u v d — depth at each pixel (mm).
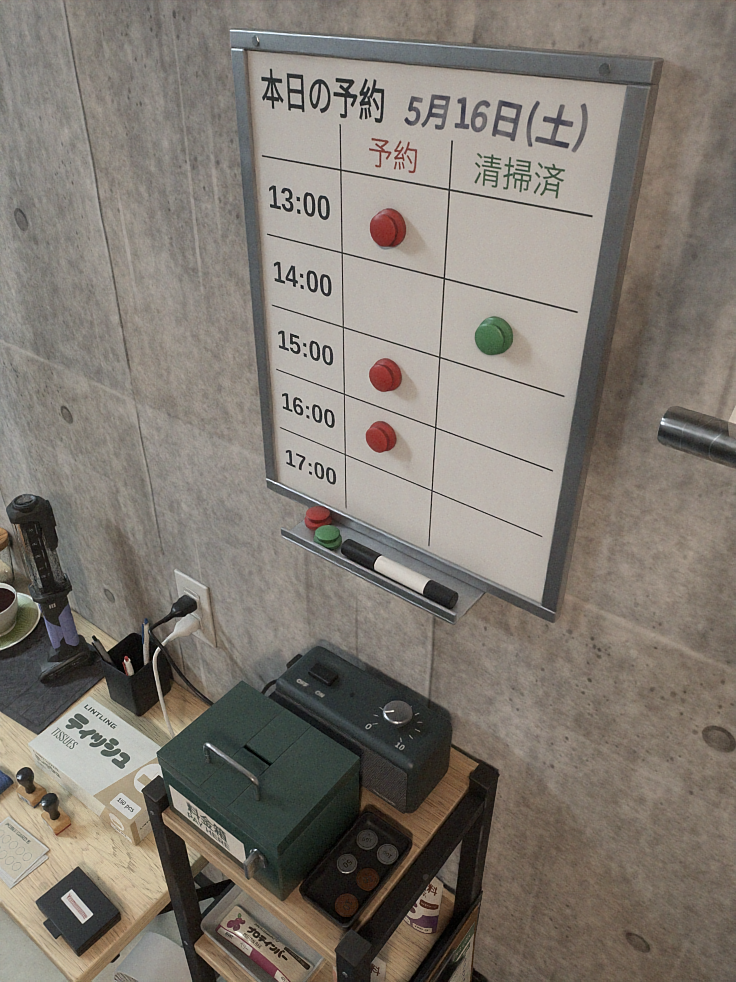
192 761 809
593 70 495
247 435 916
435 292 650
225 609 1134
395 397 730
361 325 716
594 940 939
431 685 912
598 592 700
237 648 1165
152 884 1060
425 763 829
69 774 1143
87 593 1426
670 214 520
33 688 1336
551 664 776
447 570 785
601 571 687
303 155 671
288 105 656
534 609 736
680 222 518
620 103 498
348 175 651
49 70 844
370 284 689
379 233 640
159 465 1069
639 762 762
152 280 896
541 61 512
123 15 742
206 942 1036
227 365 881
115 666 1287
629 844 823
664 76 486
